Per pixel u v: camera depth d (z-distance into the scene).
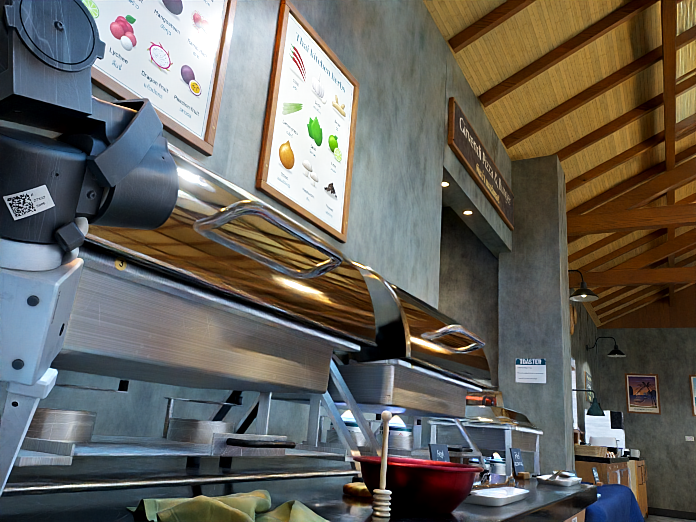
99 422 1.108
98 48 0.338
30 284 0.313
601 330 10.463
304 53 1.864
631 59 4.000
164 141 0.382
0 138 0.296
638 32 3.776
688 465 9.249
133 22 1.243
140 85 1.247
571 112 4.331
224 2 1.521
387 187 2.393
